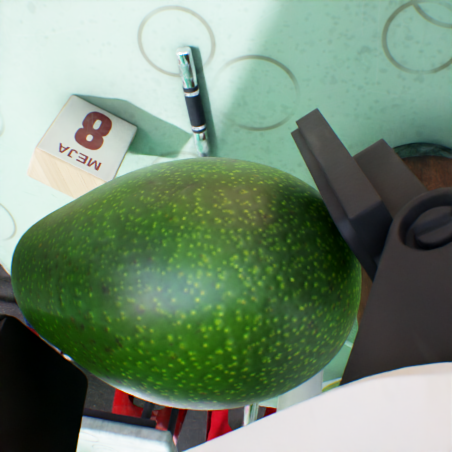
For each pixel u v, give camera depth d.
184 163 0.106
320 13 0.339
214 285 0.086
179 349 0.087
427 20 0.328
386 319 0.052
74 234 0.100
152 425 1.130
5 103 0.438
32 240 0.113
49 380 0.117
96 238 0.095
